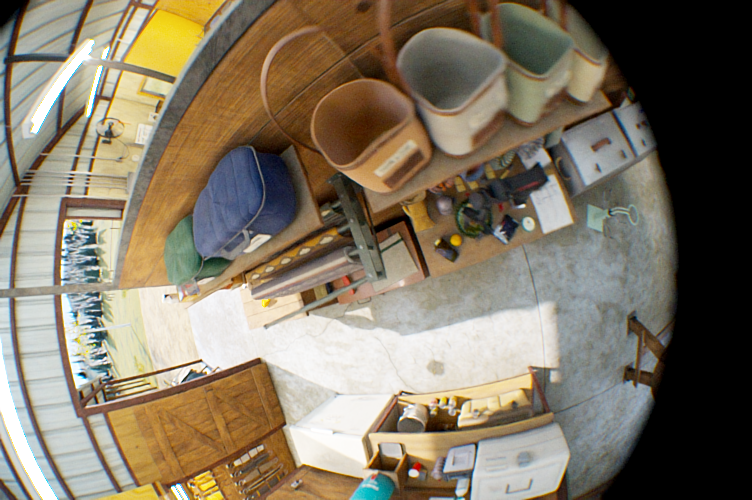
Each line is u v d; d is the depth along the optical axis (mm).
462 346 1642
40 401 1111
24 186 1393
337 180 939
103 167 2420
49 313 1559
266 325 1326
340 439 1551
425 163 499
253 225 576
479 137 353
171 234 887
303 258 1206
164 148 503
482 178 906
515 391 1117
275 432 3171
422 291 1906
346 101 460
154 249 1085
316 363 2764
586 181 399
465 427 1147
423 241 1199
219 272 907
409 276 1600
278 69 384
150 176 582
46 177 1729
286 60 364
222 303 4216
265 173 547
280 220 612
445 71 363
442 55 307
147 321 9509
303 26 282
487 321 1496
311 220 625
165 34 1439
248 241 591
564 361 924
